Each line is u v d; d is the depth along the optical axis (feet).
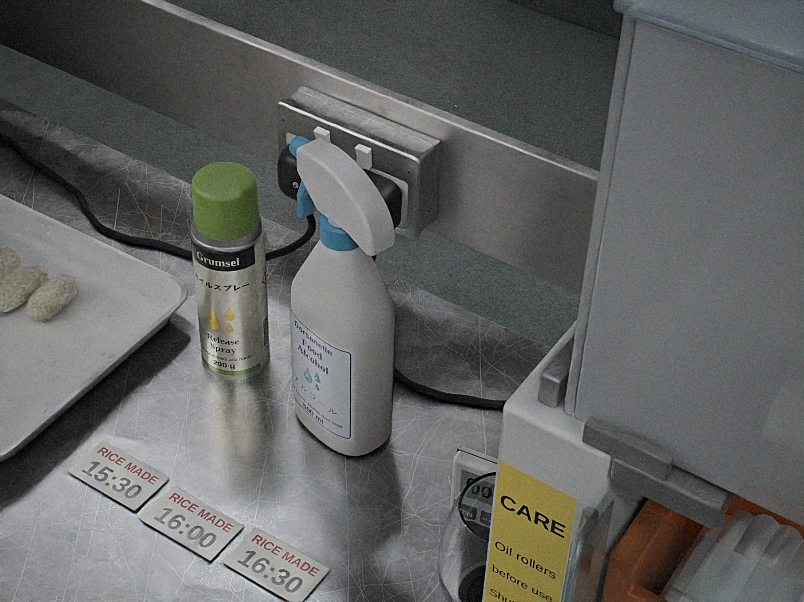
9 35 4.619
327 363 3.490
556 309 8.348
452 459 3.695
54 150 4.681
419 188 3.758
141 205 4.472
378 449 3.714
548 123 9.821
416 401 3.851
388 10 10.929
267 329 3.872
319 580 3.378
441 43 10.583
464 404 3.848
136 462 3.644
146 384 3.870
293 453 3.694
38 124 4.792
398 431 3.765
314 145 3.275
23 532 3.472
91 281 4.181
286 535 3.488
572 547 2.115
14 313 4.065
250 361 3.863
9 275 4.077
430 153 3.746
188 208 4.468
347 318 3.378
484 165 3.736
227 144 9.517
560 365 2.003
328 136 3.818
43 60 4.589
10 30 4.600
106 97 9.901
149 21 4.183
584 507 2.047
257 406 3.819
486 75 10.266
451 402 3.853
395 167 3.758
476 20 10.854
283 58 3.945
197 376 3.900
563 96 10.085
